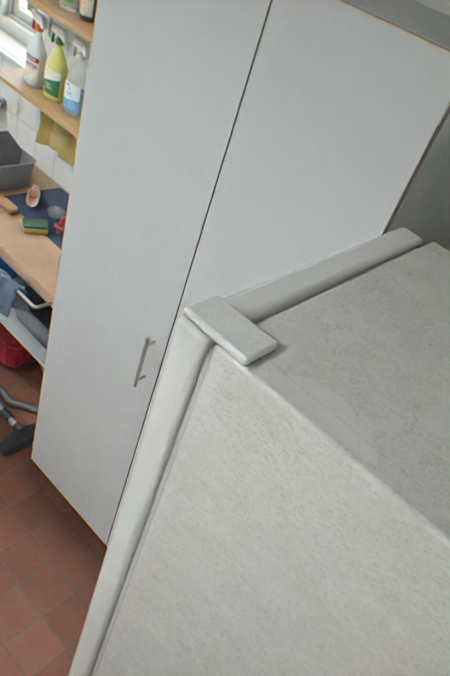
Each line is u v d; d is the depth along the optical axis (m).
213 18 1.271
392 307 0.849
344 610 0.661
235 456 0.702
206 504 0.768
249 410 0.663
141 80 1.460
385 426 0.644
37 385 2.973
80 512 2.374
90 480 2.241
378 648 0.644
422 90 1.038
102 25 1.489
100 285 1.826
